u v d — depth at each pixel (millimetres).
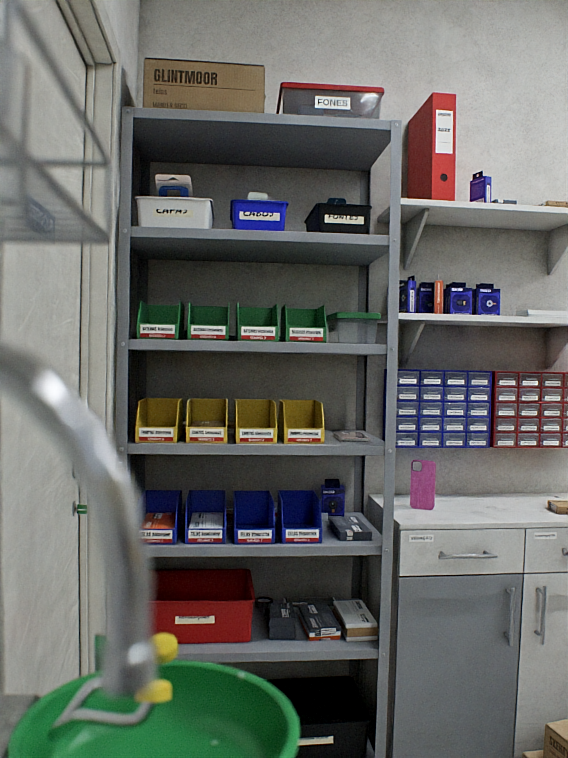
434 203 1891
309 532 1771
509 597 1800
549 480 2223
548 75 2183
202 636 1784
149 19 2054
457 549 1782
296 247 1807
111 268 1636
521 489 2214
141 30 2053
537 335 2204
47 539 1335
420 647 1780
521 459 2211
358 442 1814
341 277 2136
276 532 1882
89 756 704
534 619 1809
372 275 2145
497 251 2183
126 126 1667
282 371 2127
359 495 2158
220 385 2109
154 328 1713
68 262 1482
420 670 1782
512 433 2084
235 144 1881
